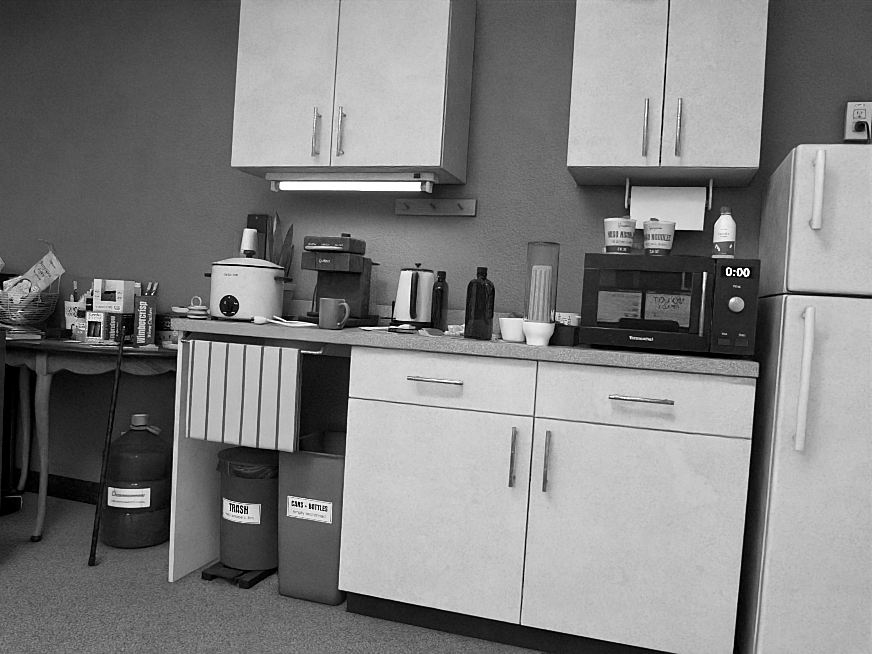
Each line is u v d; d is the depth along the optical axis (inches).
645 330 76.11
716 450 72.38
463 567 80.69
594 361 75.06
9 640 75.14
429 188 96.22
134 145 121.13
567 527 77.08
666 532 73.95
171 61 118.67
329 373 110.38
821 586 66.83
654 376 74.16
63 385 126.44
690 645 73.31
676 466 73.59
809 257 66.89
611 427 75.56
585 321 77.96
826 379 66.56
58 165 126.28
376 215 107.70
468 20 99.23
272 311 94.00
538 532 78.05
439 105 91.30
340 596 89.99
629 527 75.09
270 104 98.75
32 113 128.06
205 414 88.46
